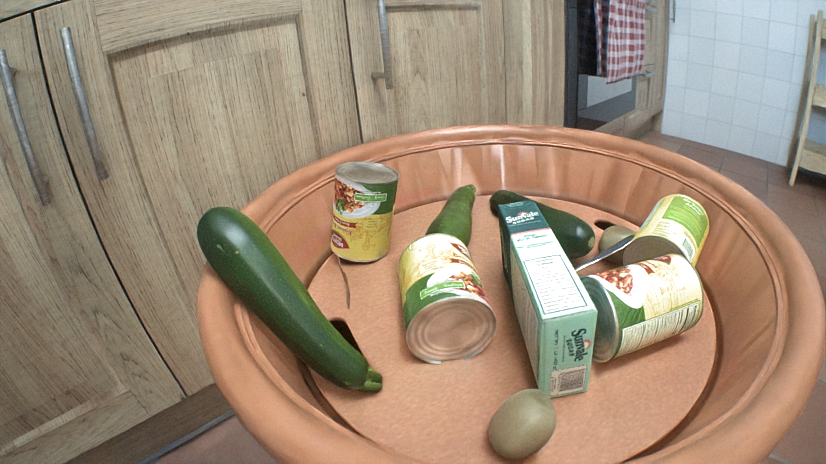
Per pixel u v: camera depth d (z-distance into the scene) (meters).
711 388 0.257
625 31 0.982
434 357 0.328
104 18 0.311
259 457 0.579
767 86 1.433
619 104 1.261
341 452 0.158
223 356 0.215
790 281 0.225
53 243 0.339
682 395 0.257
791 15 1.183
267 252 0.285
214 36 0.416
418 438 0.265
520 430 0.221
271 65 0.477
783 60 1.312
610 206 0.541
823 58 1.138
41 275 0.338
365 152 0.571
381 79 0.605
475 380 0.309
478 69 0.766
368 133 0.622
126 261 0.413
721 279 0.345
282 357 0.307
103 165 0.334
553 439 0.249
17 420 0.324
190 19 0.382
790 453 0.410
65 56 0.271
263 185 0.525
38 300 0.337
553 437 0.251
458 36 0.691
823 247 0.877
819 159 1.149
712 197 0.388
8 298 0.306
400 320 0.385
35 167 0.279
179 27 0.376
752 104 1.535
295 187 0.483
